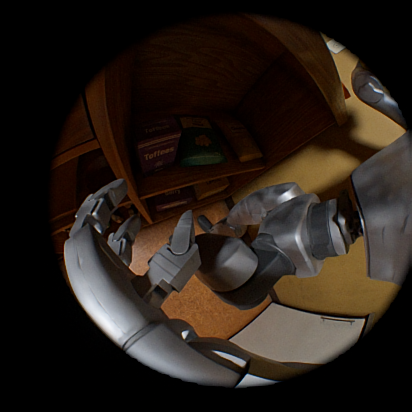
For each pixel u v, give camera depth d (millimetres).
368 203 68
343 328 264
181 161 335
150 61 170
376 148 213
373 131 200
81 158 176
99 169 214
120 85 77
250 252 172
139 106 316
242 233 533
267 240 177
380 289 208
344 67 154
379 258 56
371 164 89
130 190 203
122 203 245
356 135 258
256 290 141
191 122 364
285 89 364
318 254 137
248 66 338
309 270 138
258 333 556
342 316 361
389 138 158
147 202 610
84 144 59
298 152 461
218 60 277
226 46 220
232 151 504
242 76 390
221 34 162
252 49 249
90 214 55
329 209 135
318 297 522
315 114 329
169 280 61
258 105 491
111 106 62
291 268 164
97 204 66
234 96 506
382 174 63
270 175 611
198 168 397
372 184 72
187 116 379
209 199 824
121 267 53
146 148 205
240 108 575
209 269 146
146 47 111
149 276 59
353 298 331
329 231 125
